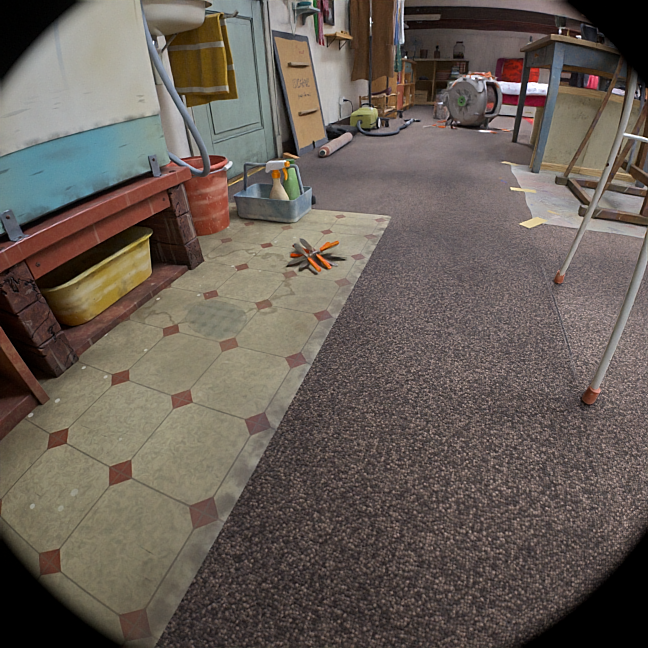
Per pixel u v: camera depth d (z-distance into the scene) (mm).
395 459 524
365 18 3043
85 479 500
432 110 5139
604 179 685
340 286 942
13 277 570
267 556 416
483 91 3124
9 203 552
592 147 1795
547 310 817
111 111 707
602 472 471
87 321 819
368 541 427
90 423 590
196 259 1066
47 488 482
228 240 1233
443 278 960
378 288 931
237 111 1882
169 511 462
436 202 1490
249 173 2046
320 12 2510
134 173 811
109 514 455
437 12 4949
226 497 480
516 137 2738
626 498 430
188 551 418
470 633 328
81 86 624
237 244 1200
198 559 411
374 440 553
